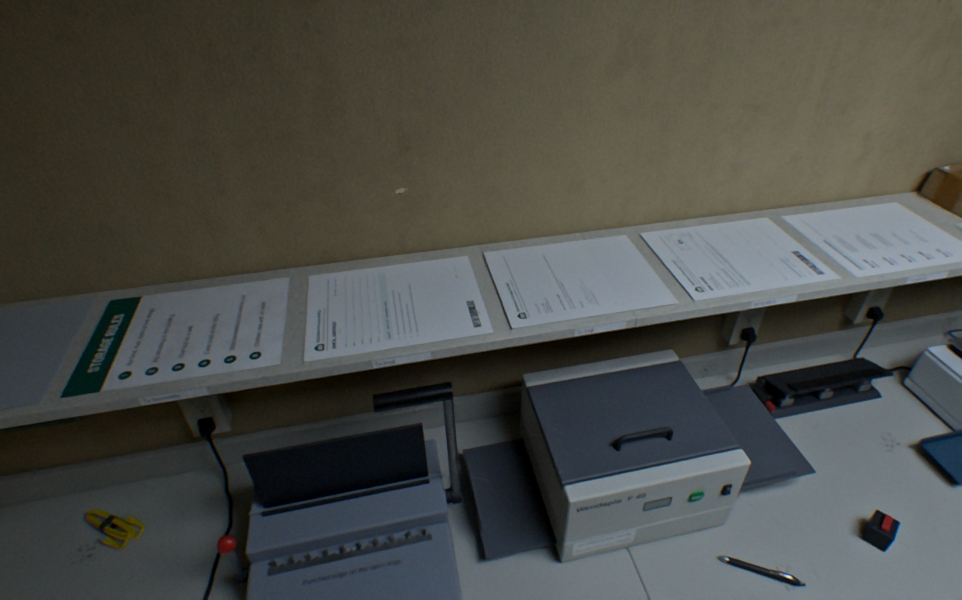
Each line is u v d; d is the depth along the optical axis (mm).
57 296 936
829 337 1466
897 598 1011
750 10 931
